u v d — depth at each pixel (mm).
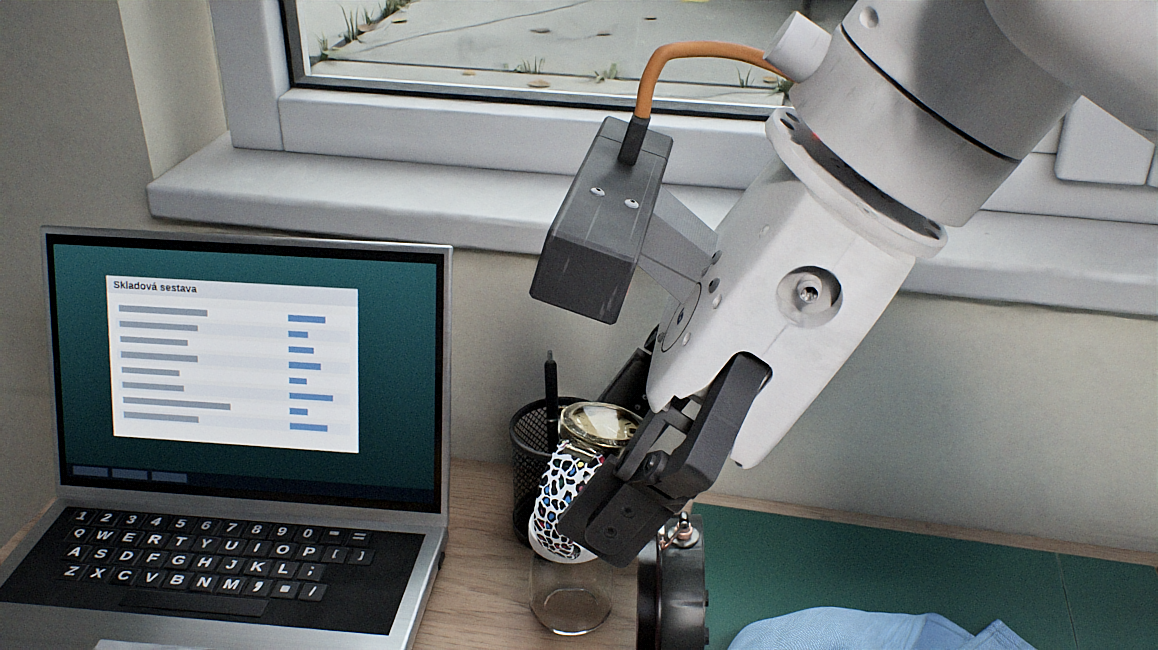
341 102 942
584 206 370
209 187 907
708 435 360
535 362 932
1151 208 832
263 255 851
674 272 401
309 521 885
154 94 917
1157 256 792
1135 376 819
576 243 348
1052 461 869
